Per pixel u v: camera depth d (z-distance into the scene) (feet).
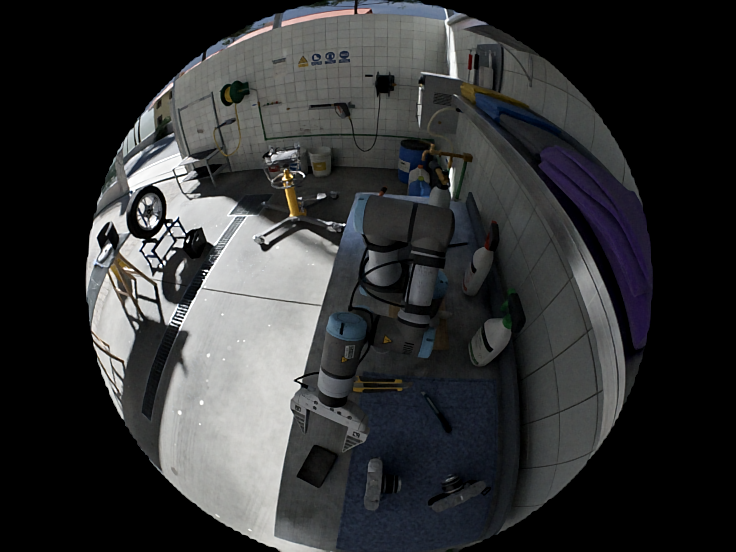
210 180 11.169
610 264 0.489
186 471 3.022
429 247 1.301
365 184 9.846
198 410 4.181
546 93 1.422
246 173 11.189
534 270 2.157
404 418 1.861
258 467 3.583
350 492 1.447
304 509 1.316
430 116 5.429
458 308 2.572
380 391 1.969
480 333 1.996
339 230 7.665
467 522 1.148
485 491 1.350
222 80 7.102
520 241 2.493
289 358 5.188
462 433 1.745
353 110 8.755
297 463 1.600
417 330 1.378
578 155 0.627
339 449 1.702
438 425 1.807
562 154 0.651
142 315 5.665
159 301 6.053
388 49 6.353
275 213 8.640
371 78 7.516
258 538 2.101
